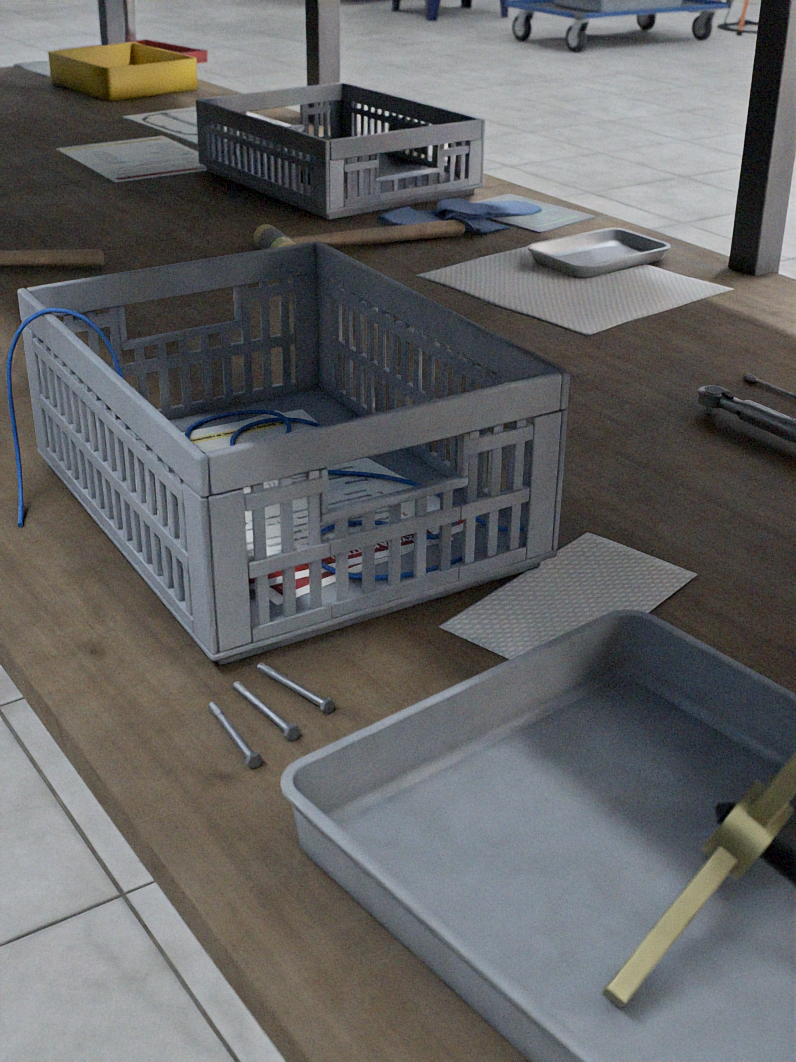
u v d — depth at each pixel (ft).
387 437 3.012
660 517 3.760
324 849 2.423
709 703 2.891
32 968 3.198
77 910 3.373
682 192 9.961
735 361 4.850
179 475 2.903
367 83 13.915
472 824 2.589
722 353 4.921
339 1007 2.200
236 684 2.993
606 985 2.191
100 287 3.865
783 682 3.046
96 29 17.460
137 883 3.463
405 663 3.102
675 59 15.650
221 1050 2.992
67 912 3.366
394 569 3.198
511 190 7.037
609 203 9.638
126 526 3.382
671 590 3.391
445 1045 2.133
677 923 2.171
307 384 4.391
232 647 3.036
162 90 9.367
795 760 2.108
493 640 3.179
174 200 6.794
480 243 6.150
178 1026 3.050
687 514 3.778
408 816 2.608
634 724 2.880
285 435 2.878
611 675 3.033
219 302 5.372
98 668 3.070
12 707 4.140
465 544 3.287
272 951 2.309
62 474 3.804
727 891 2.429
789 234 8.988
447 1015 2.188
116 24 10.909
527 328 5.134
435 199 6.815
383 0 20.457
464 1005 2.207
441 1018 2.182
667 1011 2.181
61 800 3.759
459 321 3.558
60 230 6.293
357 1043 2.135
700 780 2.713
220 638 3.007
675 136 11.749
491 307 5.348
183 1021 3.064
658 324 5.194
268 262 4.117
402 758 2.681
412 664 3.099
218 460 2.804
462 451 3.150
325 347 4.314
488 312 5.294
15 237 6.187
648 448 4.170
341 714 2.924
